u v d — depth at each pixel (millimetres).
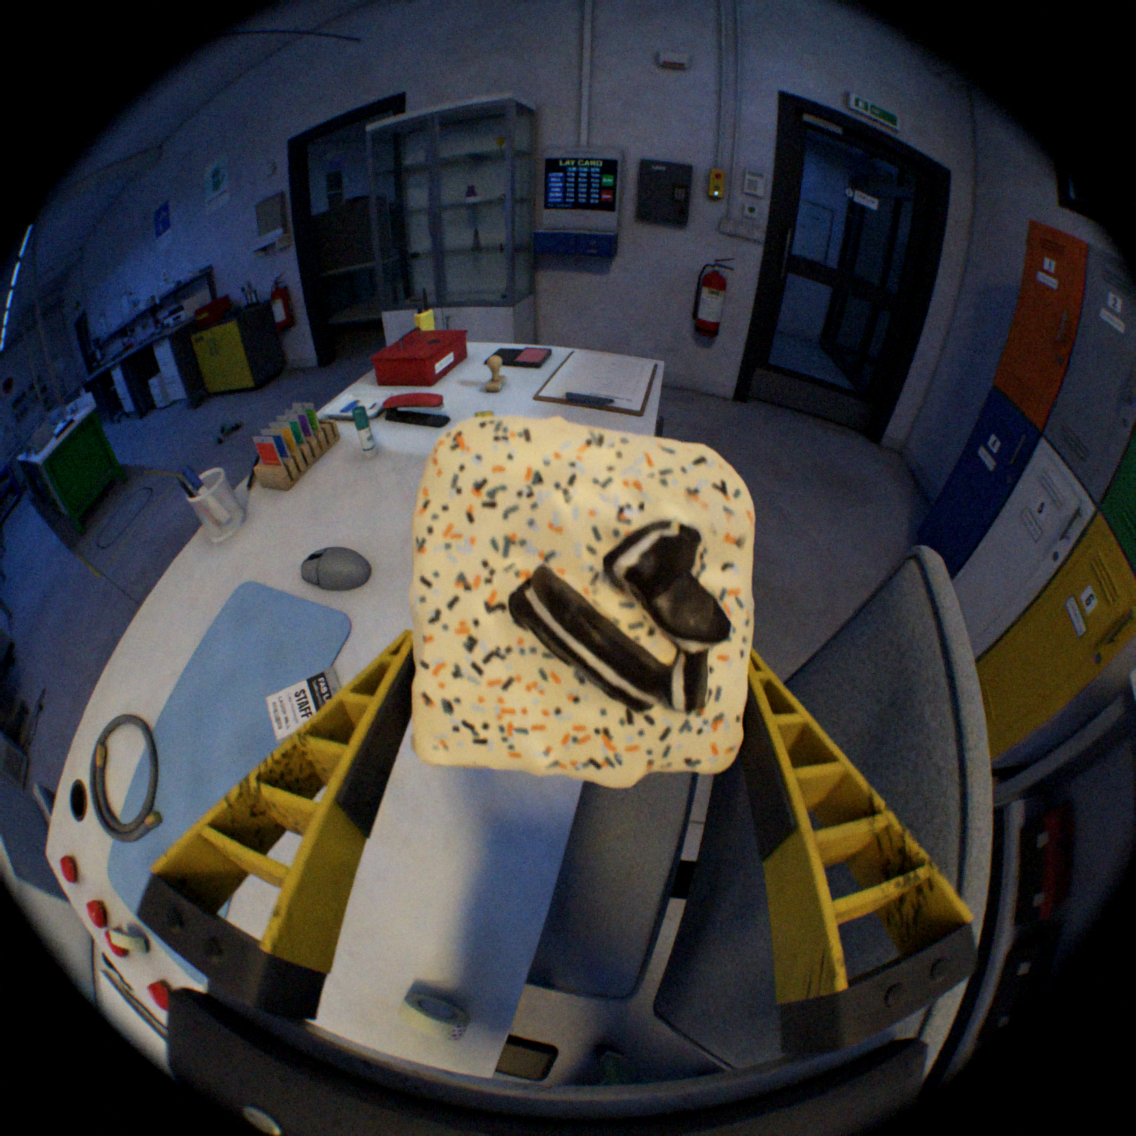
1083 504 484
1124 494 277
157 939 141
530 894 287
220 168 1355
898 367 1921
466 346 983
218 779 311
